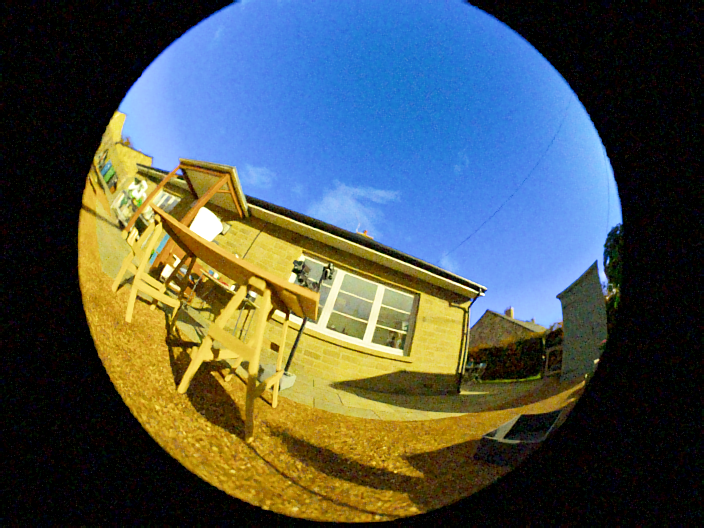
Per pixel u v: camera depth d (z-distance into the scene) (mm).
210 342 481
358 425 817
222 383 665
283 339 982
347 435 624
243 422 396
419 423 907
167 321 845
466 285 3265
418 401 1785
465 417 903
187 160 2268
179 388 286
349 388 2069
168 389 231
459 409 1225
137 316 429
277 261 3120
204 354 451
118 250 686
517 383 2292
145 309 614
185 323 1198
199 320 1757
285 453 299
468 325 3098
